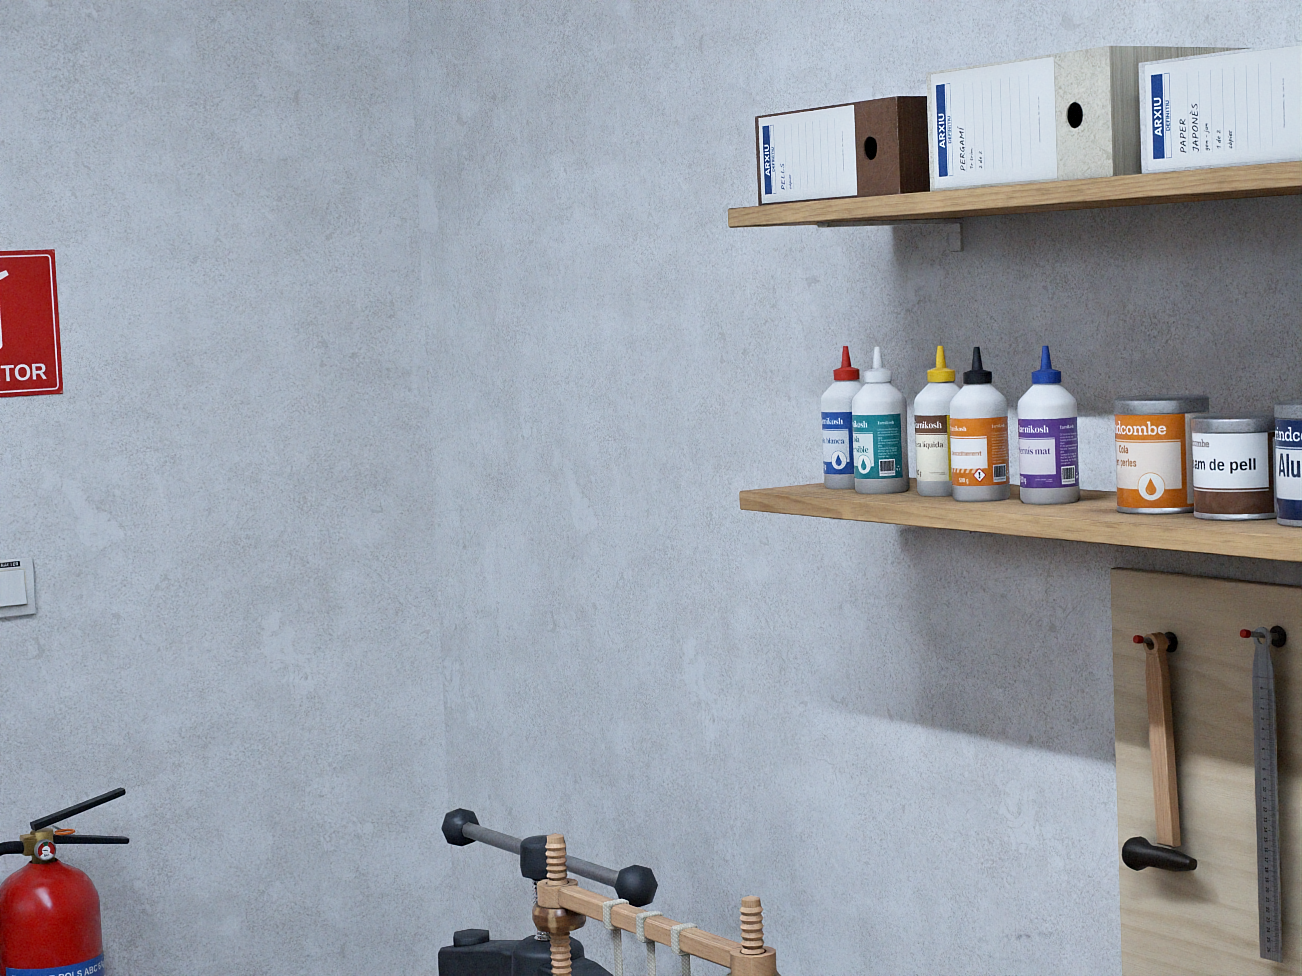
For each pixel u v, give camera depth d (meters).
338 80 3.941
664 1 3.381
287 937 3.959
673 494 3.459
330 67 3.933
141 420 3.795
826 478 2.883
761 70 3.206
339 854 4.000
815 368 3.159
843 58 3.061
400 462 4.027
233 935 3.911
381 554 4.016
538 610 3.800
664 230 3.425
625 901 2.639
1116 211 2.683
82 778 3.771
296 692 3.949
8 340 3.679
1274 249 2.498
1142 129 2.317
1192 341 2.603
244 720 3.905
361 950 4.028
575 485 3.679
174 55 3.797
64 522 3.739
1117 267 2.688
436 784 4.087
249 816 3.916
